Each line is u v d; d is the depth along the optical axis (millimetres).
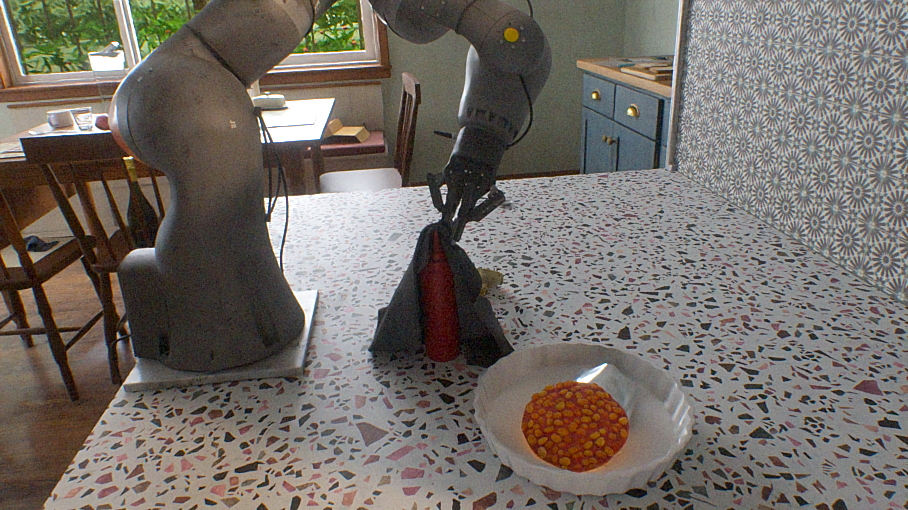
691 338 963
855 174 1120
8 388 2119
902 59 992
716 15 1544
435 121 3912
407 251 1339
